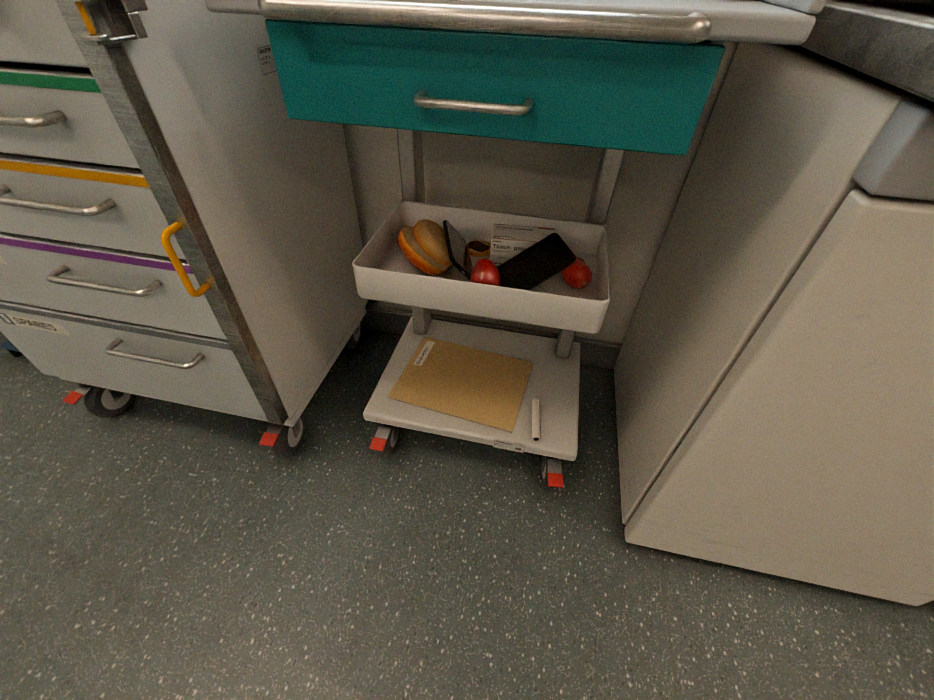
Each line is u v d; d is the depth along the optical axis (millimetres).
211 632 780
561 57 418
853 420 532
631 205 966
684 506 744
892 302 421
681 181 909
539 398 1014
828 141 430
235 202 654
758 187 560
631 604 830
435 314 1322
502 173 980
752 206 567
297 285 862
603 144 463
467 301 711
